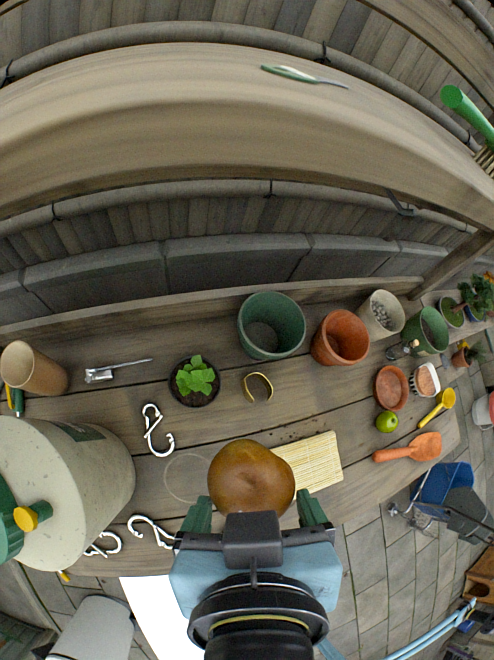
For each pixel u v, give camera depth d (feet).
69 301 2.073
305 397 1.683
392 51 0.561
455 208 0.297
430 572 3.430
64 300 2.027
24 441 0.527
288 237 2.165
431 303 2.531
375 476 1.568
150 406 1.427
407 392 1.793
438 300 2.594
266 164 0.206
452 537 3.906
